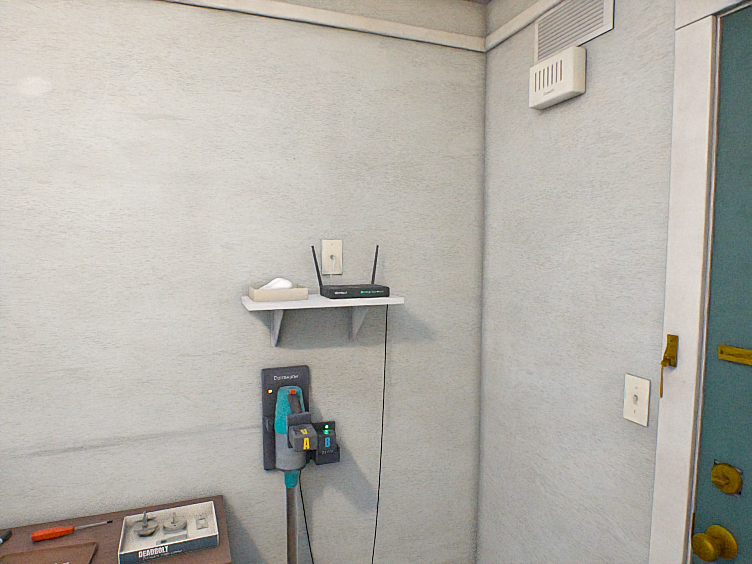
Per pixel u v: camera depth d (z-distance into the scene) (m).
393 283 1.659
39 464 1.320
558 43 1.369
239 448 1.514
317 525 1.627
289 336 1.544
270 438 1.525
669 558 1.070
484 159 1.749
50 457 1.328
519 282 1.583
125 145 1.337
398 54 1.602
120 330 1.369
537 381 1.512
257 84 1.450
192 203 1.411
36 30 1.240
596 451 1.292
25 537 1.253
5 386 1.277
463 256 1.749
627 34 1.158
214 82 1.407
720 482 0.948
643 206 1.136
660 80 1.081
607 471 1.258
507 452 1.669
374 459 1.684
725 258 0.961
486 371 1.778
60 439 1.334
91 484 1.370
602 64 1.234
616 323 1.220
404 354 1.694
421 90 1.641
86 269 1.326
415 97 1.635
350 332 1.613
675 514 1.056
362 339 1.634
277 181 1.494
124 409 1.388
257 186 1.473
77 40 1.275
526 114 1.523
